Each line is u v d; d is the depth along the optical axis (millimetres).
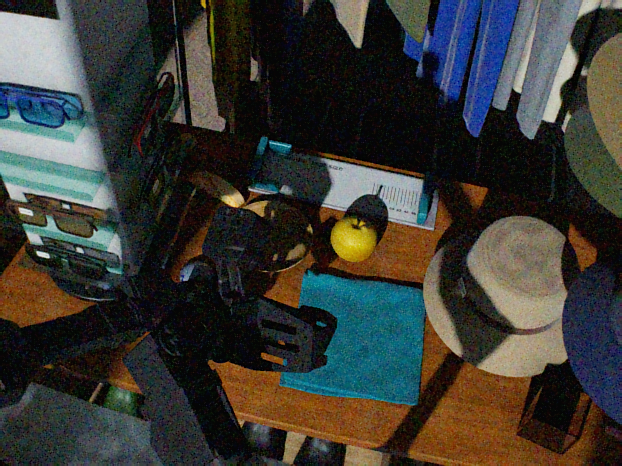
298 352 624
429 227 1276
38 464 989
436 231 1279
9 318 1119
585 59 1347
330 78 2562
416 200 1309
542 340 1067
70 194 959
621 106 761
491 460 1039
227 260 595
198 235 1240
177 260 1207
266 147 1328
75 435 1020
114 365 1088
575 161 1026
